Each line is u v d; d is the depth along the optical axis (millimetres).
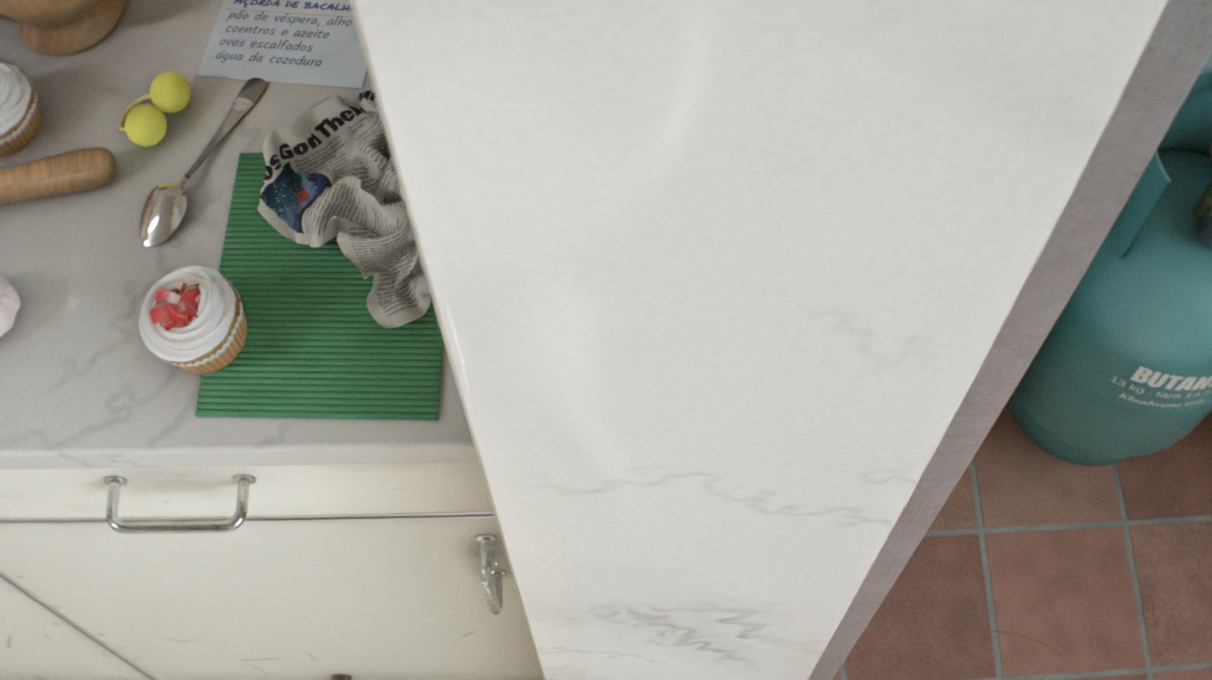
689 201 413
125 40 974
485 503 983
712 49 347
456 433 830
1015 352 616
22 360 856
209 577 1144
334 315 865
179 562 1104
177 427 834
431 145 382
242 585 1167
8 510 983
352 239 844
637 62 351
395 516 1008
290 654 1407
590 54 347
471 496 969
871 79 360
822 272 456
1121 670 1646
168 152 927
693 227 427
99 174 898
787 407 559
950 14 335
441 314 476
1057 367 1557
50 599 1210
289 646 1374
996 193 413
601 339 498
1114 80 361
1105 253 1432
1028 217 426
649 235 431
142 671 1492
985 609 1685
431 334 858
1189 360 1417
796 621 884
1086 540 1723
